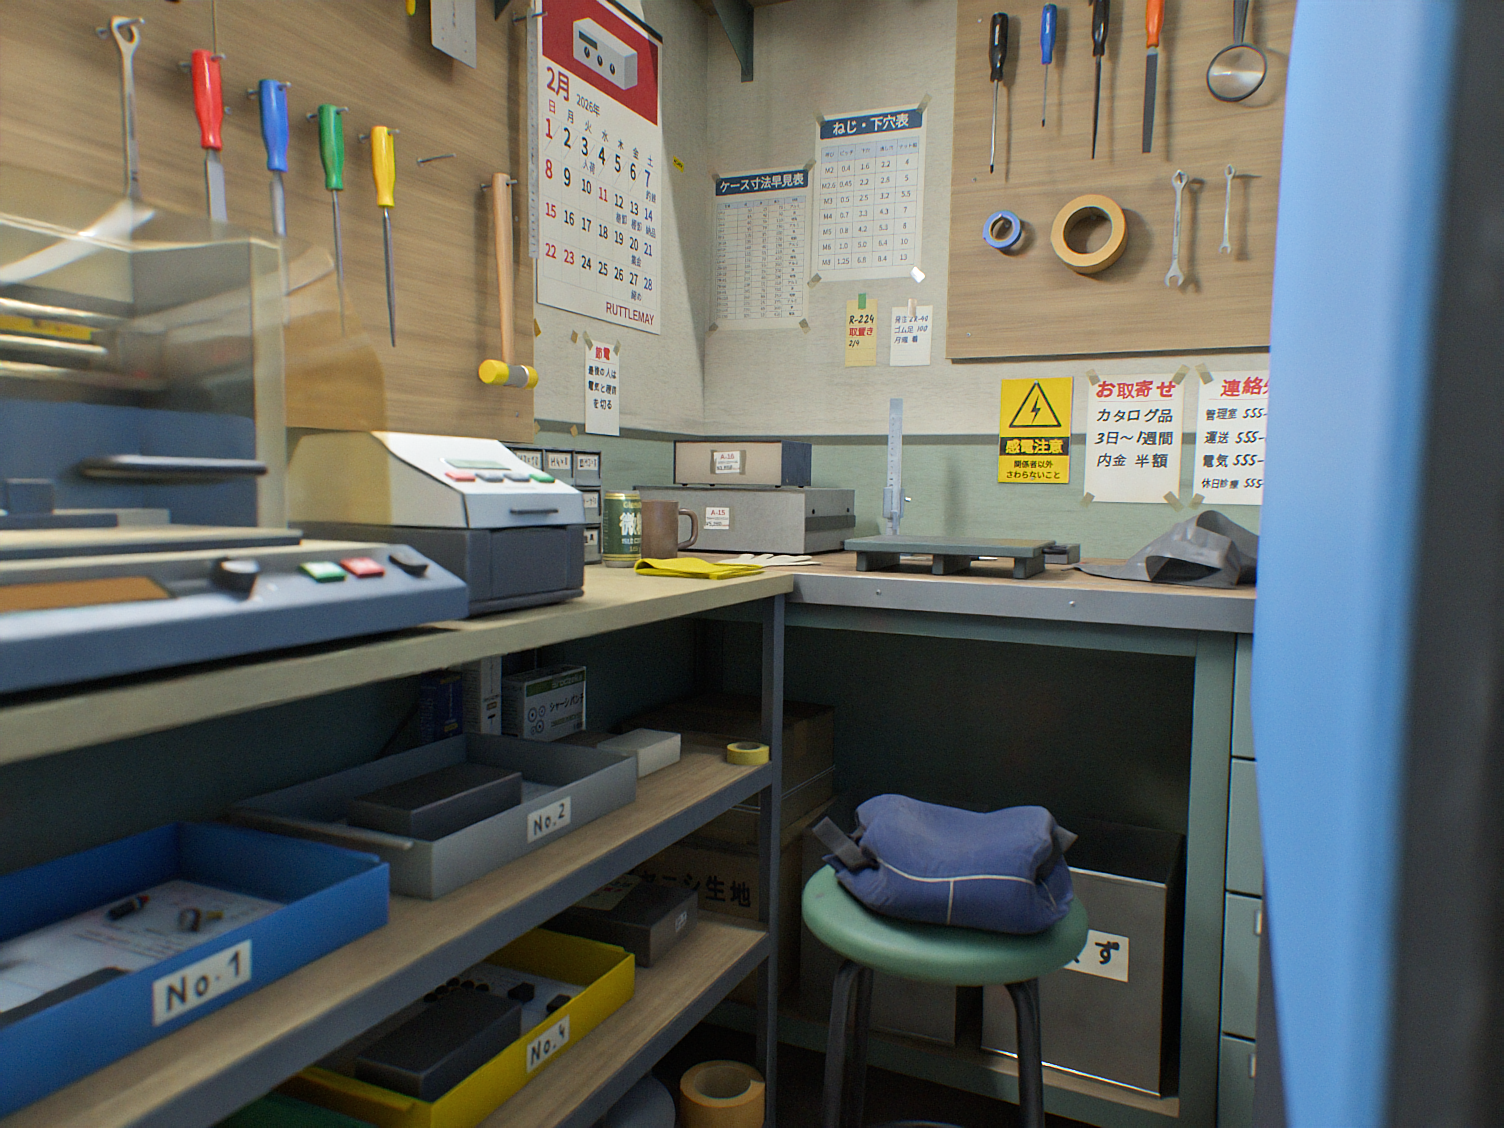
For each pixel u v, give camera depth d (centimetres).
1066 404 180.8
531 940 128.6
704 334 209.0
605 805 115.5
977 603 130.8
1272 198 164.3
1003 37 175.6
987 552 135.5
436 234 137.4
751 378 205.6
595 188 172.7
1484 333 19.5
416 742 141.7
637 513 143.6
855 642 200.0
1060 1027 148.5
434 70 135.9
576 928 134.0
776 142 200.4
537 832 104.5
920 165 189.1
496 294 148.5
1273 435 78.2
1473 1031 20.3
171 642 60.2
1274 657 58.6
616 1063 109.1
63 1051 63.8
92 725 56.1
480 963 130.0
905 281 191.6
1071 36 175.0
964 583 131.3
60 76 95.0
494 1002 110.1
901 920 105.1
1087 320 176.6
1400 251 19.9
